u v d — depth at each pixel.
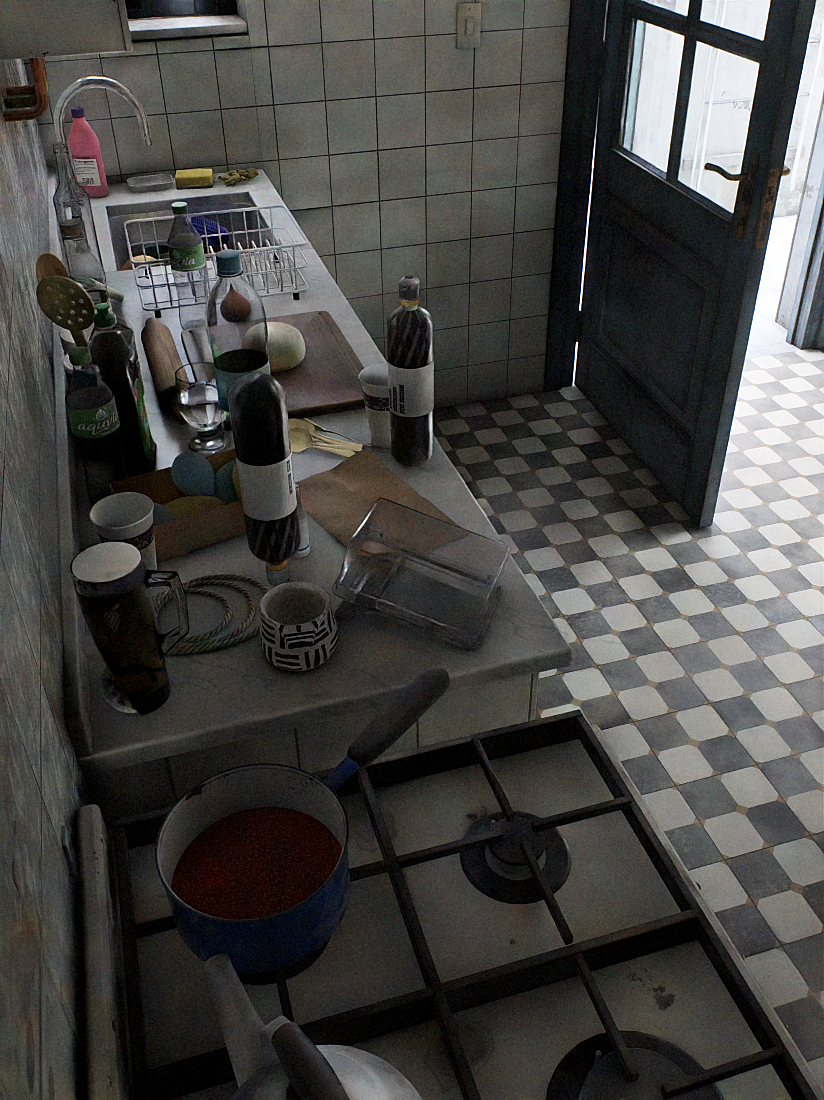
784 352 3.901
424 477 1.556
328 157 2.963
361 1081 0.665
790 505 3.047
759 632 2.580
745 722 2.327
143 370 1.870
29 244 1.743
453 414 3.535
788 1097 0.826
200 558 1.394
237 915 0.888
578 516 3.014
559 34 2.958
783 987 1.804
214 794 0.951
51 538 1.254
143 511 1.321
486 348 3.490
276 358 1.787
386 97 2.915
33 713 0.882
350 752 0.955
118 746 1.114
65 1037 0.752
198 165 2.870
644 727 2.318
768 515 3.005
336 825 0.938
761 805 2.133
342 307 2.096
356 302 3.250
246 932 0.829
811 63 4.755
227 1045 0.739
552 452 3.317
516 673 1.229
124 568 1.046
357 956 0.933
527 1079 0.840
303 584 1.218
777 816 2.109
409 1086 0.716
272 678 1.198
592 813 1.011
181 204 1.879
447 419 3.506
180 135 2.810
